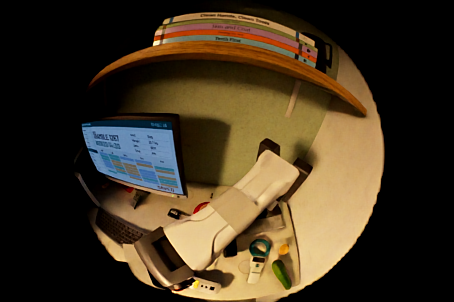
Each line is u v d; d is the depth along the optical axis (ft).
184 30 0.390
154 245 0.312
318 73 0.484
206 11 0.620
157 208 1.616
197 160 1.857
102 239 0.727
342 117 1.014
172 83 1.173
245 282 0.940
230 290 0.825
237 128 1.524
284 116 1.399
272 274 1.021
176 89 1.220
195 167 1.949
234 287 0.870
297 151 1.718
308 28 0.607
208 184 2.157
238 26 0.388
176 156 1.063
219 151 1.746
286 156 1.781
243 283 0.927
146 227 1.328
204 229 0.369
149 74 1.071
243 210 0.410
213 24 0.380
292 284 0.786
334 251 0.658
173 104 1.329
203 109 1.378
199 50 0.462
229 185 2.210
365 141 0.668
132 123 0.849
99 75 0.392
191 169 1.980
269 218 1.714
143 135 0.925
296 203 1.794
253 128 1.518
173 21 0.321
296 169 0.527
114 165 1.185
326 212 1.099
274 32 0.392
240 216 0.395
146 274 0.230
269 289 0.799
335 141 1.151
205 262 0.292
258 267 1.079
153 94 1.233
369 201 0.472
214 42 0.437
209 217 0.400
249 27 0.389
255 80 1.162
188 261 0.286
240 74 1.129
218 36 0.430
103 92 1.063
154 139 0.951
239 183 0.501
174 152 1.033
